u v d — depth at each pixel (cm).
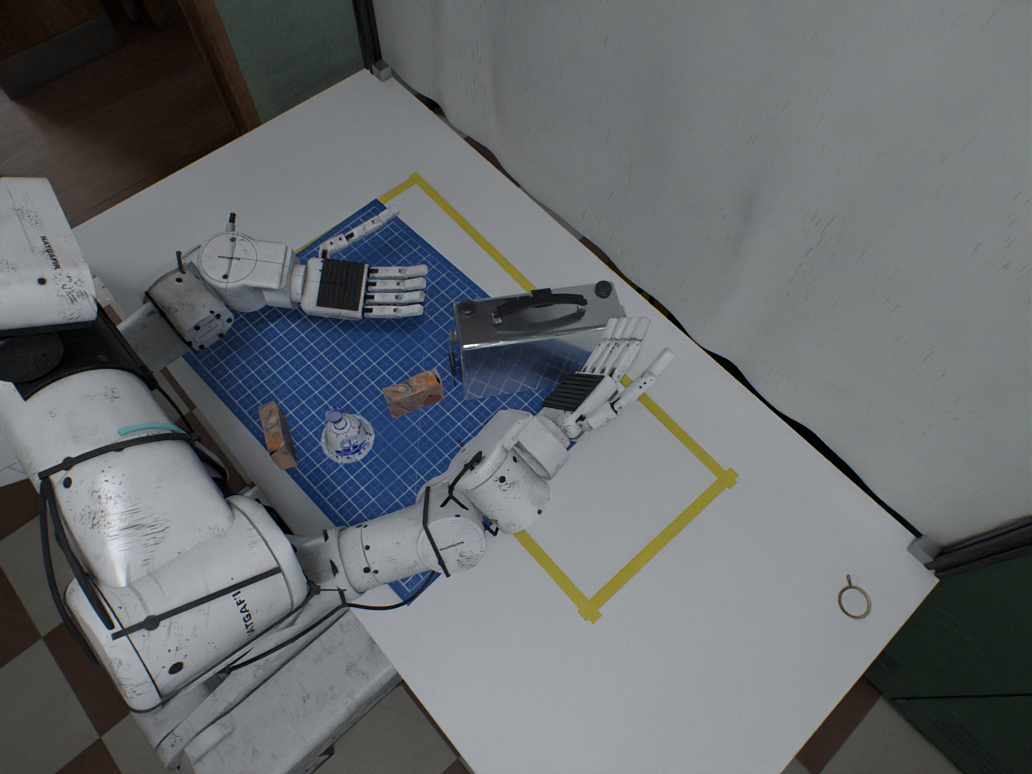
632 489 102.4
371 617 93.5
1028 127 57.3
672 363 111.9
